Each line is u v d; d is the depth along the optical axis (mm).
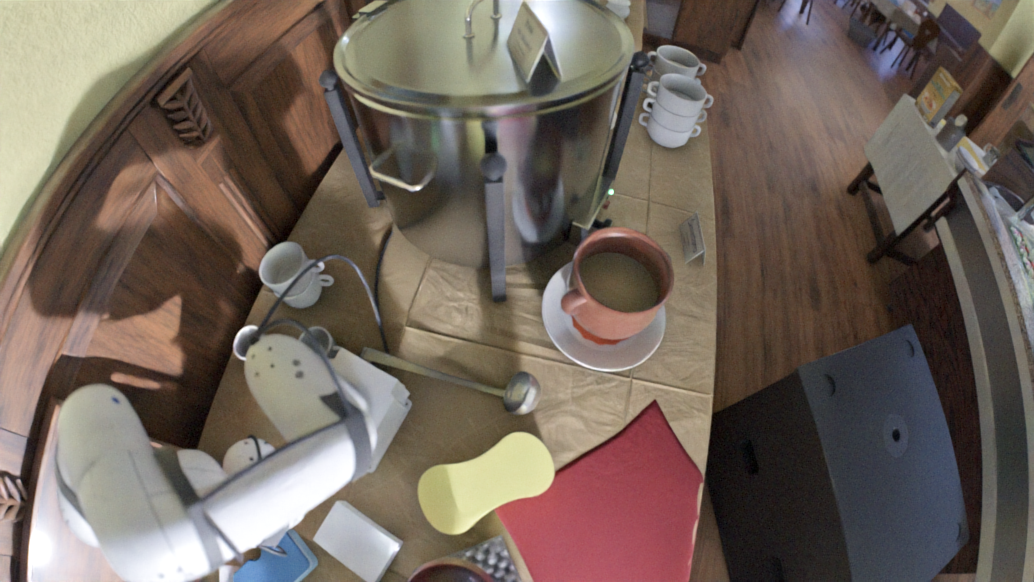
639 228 763
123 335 415
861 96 2517
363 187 715
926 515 610
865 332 1526
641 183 814
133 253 411
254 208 662
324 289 694
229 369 624
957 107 1895
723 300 1569
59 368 304
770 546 900
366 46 446
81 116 270
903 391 748
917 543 583
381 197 750
